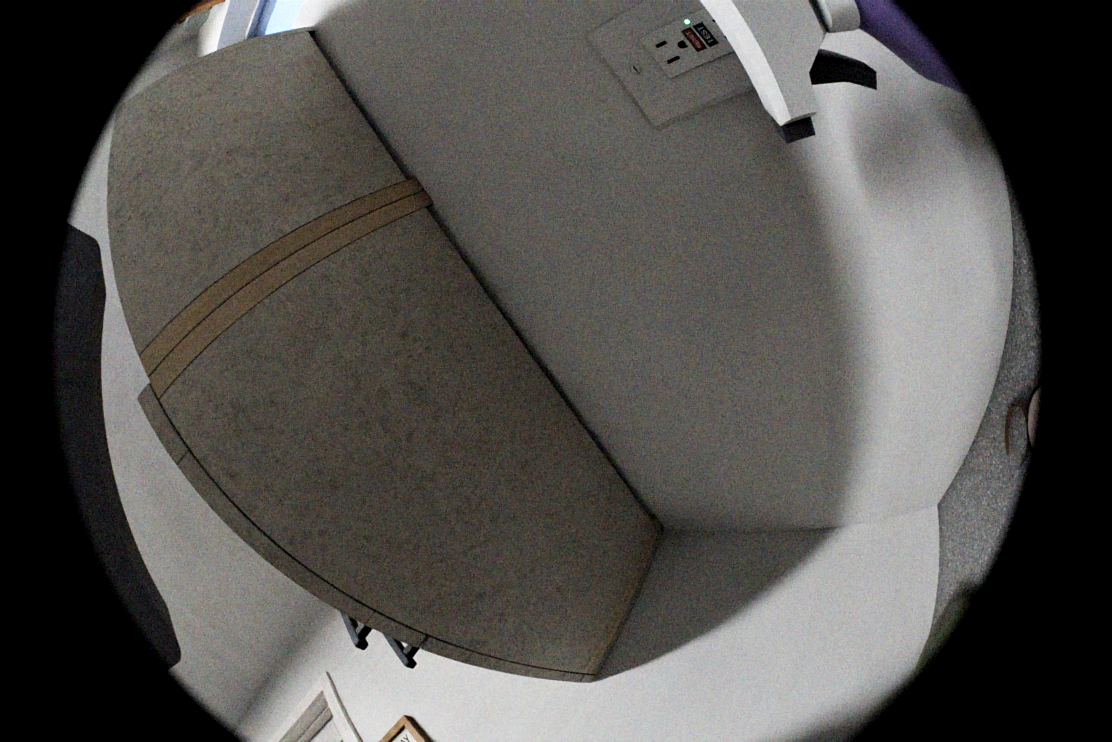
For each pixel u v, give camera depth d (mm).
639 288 234
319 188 188
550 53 141
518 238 258
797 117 65
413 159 249
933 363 107
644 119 151
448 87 184
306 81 164
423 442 227
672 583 383
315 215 186
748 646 217
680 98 128
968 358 73
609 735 177
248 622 405
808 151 109
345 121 204
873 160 82
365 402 200
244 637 347
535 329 321
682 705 183
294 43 137
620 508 395
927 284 91
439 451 235
